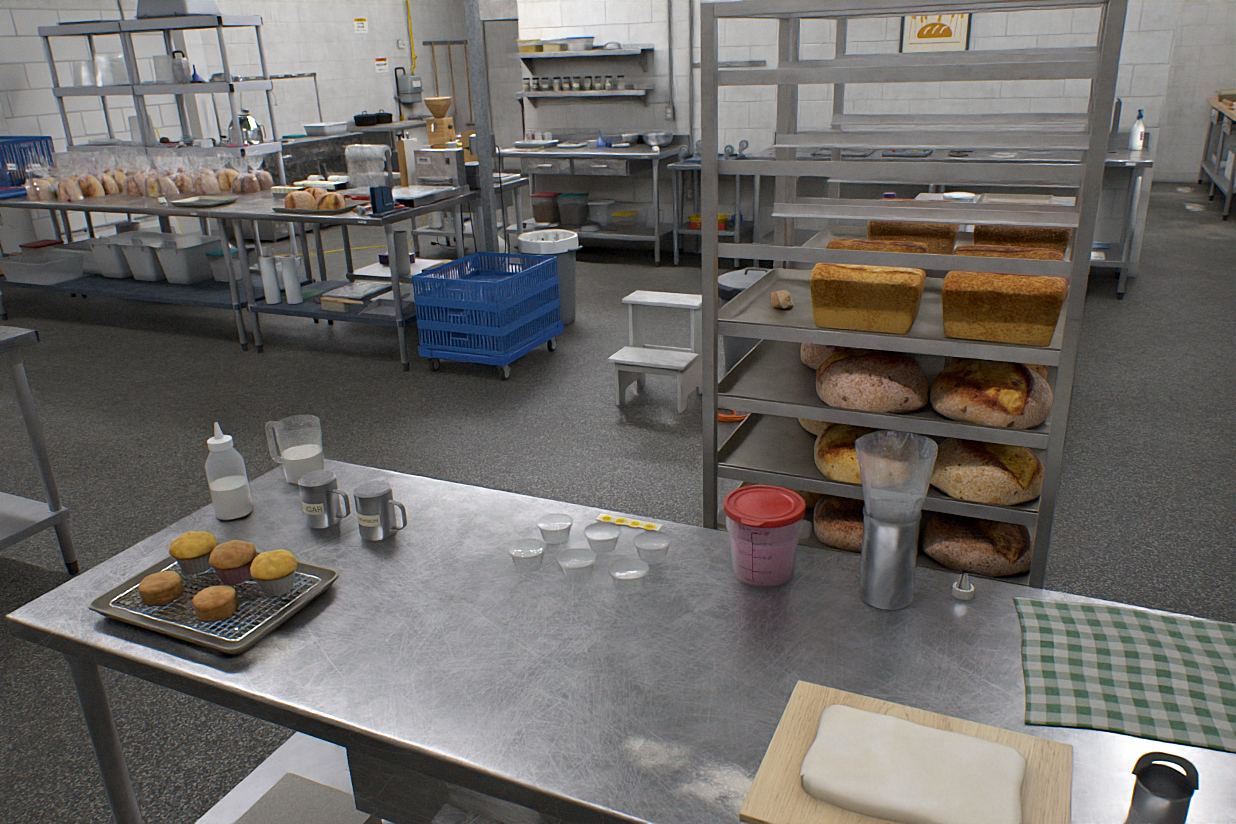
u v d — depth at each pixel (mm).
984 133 2041
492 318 4978
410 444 4361
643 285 7031
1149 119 6336
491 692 1306
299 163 9329
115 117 8442
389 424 4605
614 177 8121
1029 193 6799
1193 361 5002
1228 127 8592
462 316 5057
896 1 1501
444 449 4291
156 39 8721
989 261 1598
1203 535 3315
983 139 1963
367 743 1244
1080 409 4441
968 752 1114
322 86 10709
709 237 1770
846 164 1643
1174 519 3429
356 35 11108
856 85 7042
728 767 1154
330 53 10760
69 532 3327
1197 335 5409
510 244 8691
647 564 1610
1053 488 1660
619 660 1363
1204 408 4393
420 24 12148
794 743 1172
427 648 1408
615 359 4618
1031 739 1162
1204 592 2985
